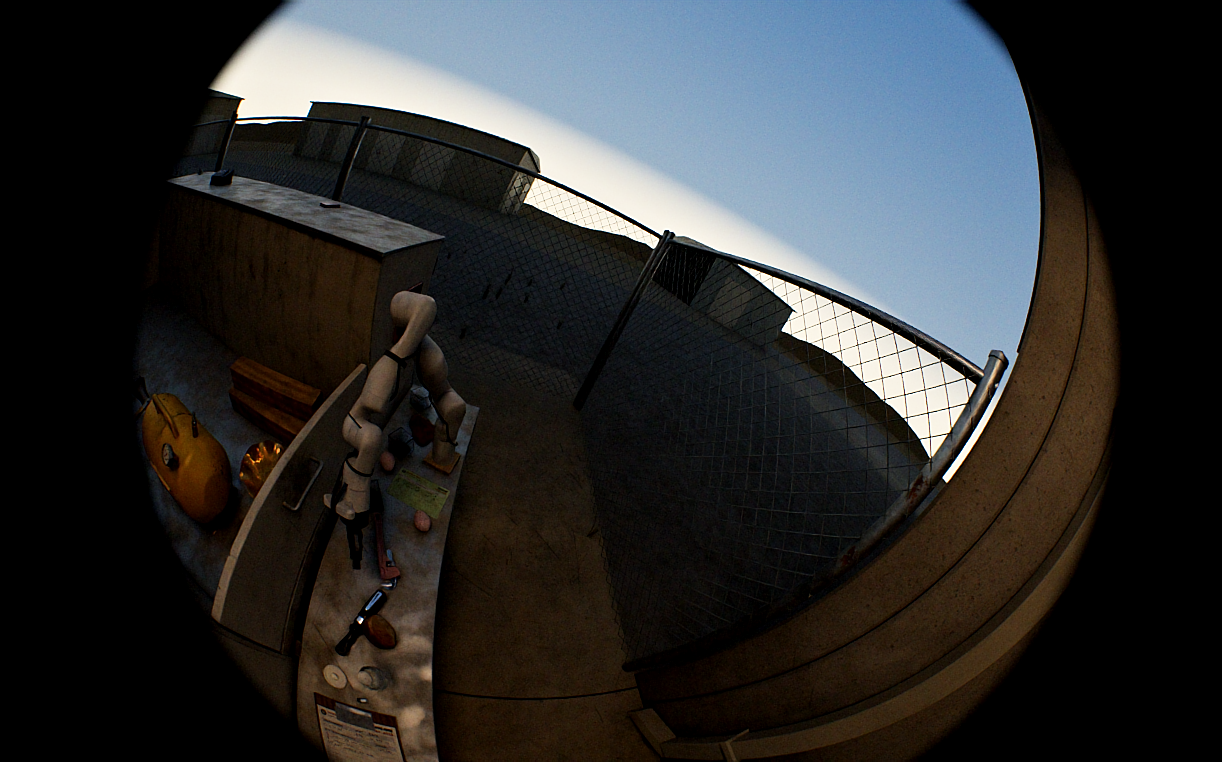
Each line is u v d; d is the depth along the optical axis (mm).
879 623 316
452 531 1176
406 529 652
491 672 635
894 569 369
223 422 266
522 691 608
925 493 366
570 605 1133
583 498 1880
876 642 280
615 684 785
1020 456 168
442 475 917
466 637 733
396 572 501
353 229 567
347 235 513
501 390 2468
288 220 375
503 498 1549
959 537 252
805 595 508
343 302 574
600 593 1272
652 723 540
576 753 375
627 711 650
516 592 1069
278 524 226
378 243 580
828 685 289
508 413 2259
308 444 387
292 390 496
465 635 739
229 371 368
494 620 878
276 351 532
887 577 374
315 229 435
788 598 543
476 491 1483
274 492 235
